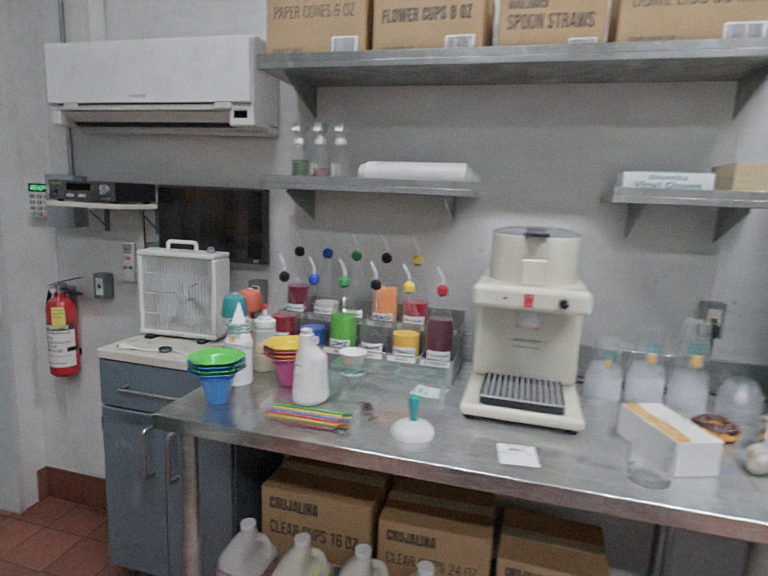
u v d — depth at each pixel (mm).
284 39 1481
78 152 2041
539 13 1297
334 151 1755
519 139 1588
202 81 1631
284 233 1854
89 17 1836
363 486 1629
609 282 1583
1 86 2014
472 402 1266
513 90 1570
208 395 1278
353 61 1419
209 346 1764
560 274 1269
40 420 2313
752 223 1456
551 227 1603
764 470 1039
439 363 1484
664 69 1316
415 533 1497
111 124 1839
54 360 2091
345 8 1424
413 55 1374
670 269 1531
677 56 1211
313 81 1636
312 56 1448
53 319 2052
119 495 1767
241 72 1590
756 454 1056
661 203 1287
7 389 2144
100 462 2271
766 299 1476
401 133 1683
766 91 1398
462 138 1634
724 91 1424
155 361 1630
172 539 1734
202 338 1801
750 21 1179
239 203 1804
